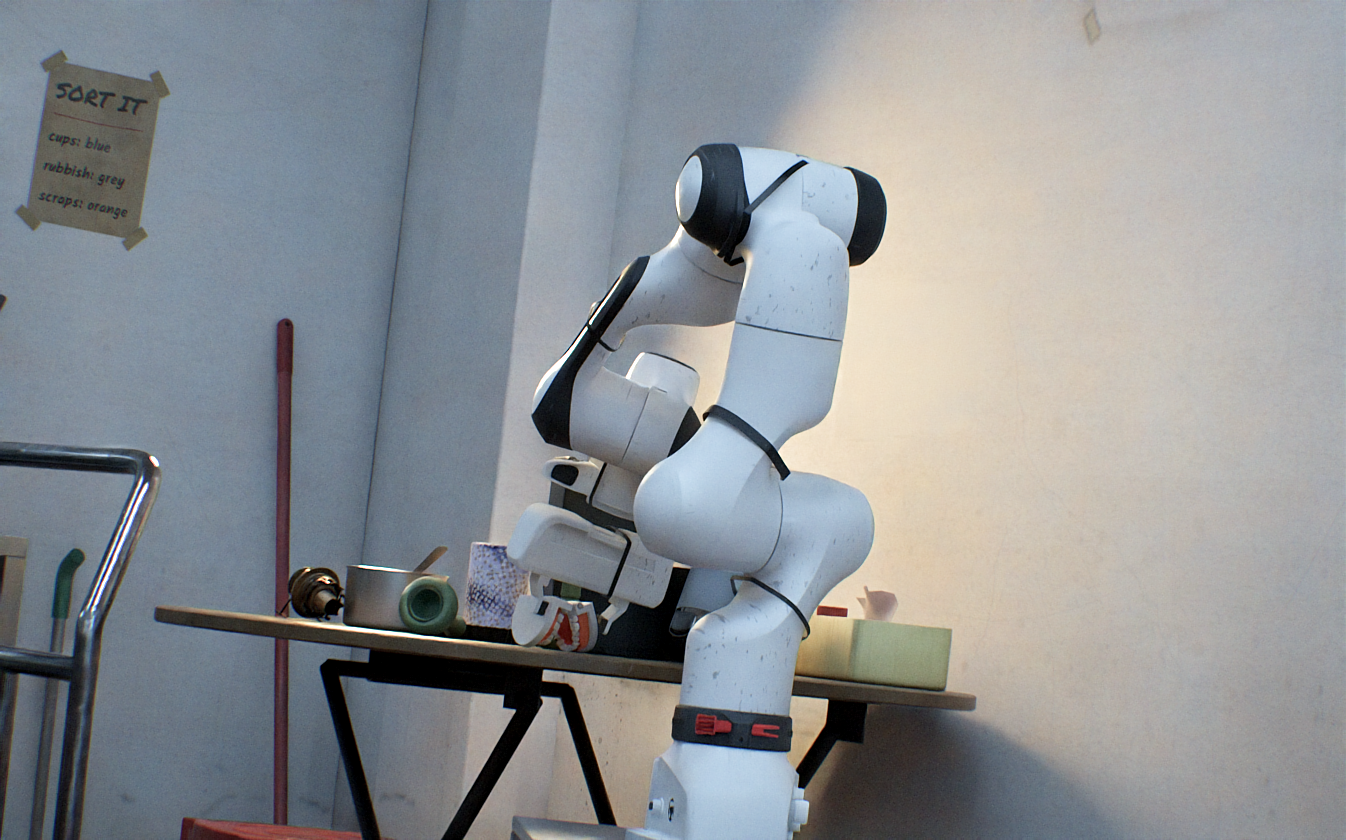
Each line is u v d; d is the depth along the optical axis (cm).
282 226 575.4
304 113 577.5
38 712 552.8
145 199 562.6
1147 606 399.2
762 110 488.9
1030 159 431.0
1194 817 386.6
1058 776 409.5
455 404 527.1
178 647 565.6
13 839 550.4
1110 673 403.5
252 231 572.6
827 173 343.2
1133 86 414.4
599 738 505.6
